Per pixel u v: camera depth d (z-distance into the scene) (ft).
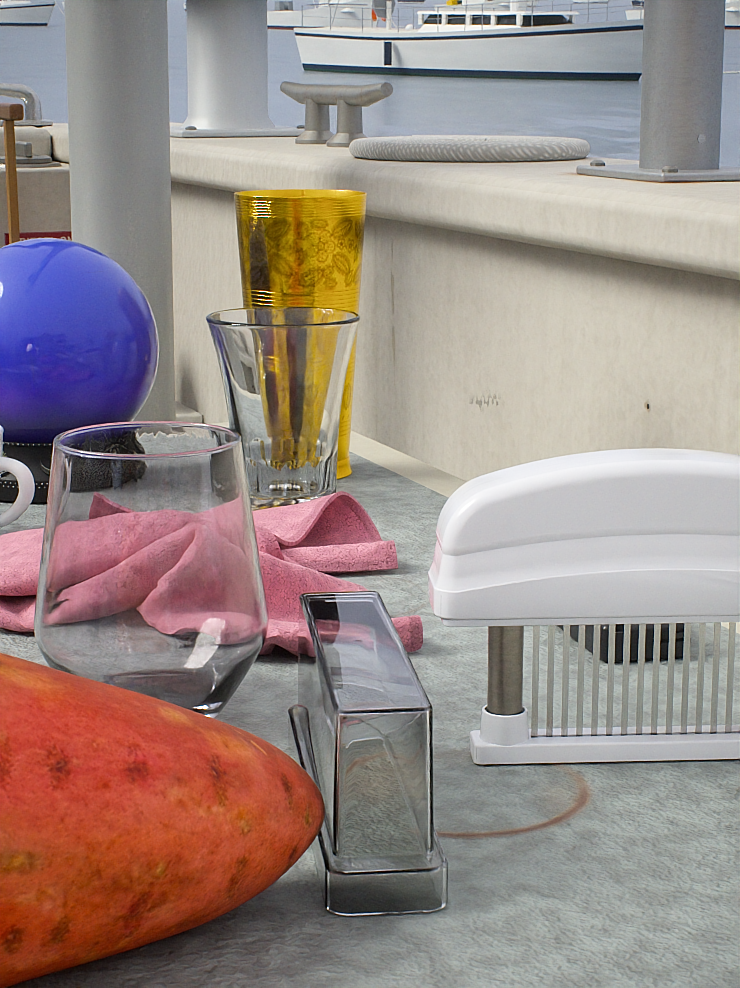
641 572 2.052
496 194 4.070
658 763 2.126
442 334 4.609
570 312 4.016
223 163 5.690
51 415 3.352
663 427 3.712
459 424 4.561
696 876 1.827
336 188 4.890
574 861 1.861
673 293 3.640
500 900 1.773
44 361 3.308
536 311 4.156
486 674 2.439
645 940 1.692
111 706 1.606
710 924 1.724
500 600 2.048
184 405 6.548
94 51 4.611
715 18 3.951
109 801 1.548
